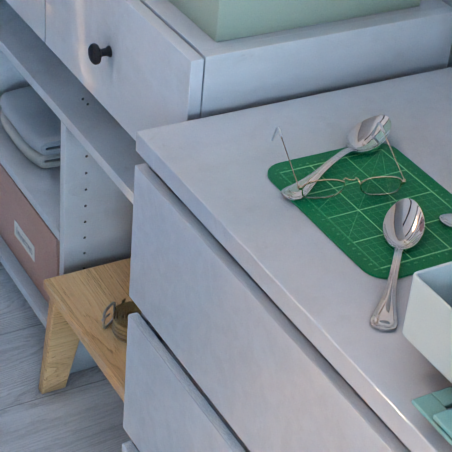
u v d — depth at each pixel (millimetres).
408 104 1664
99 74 1829
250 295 1387
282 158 1530
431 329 1176
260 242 1384
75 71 1906
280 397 1377
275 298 1338
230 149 1538
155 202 1552
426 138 1595
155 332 1727
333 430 1291
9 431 2237
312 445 1337
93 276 2193
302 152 1545
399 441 1247
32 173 2360
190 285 1516
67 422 2266
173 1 1689
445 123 1630
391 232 1401
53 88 2139
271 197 1458
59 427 2254
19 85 2526
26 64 2201
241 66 1611
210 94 1610
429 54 1760
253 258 1362
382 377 1216
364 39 1688
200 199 1445
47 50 2249
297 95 1682
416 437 1161
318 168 1495
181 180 1476
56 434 2239
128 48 1724
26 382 2343
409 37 1725
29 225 2418
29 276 2484
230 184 1474
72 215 2181
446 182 1513
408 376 1220
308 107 1638
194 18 1648
